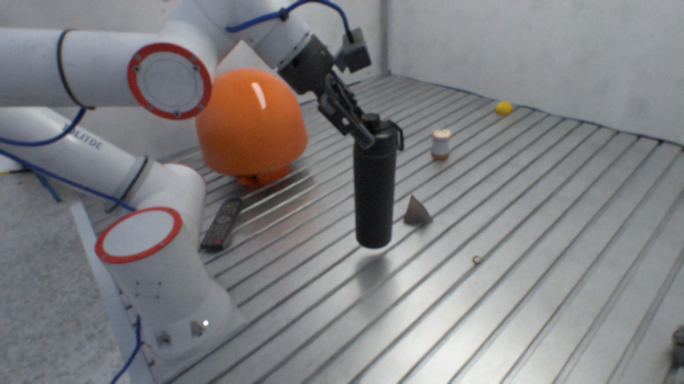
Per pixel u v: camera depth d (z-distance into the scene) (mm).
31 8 829
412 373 546
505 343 558
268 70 1277
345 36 518
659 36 892
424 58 1461
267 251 772
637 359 521
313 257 756
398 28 1505
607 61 1002
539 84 1171
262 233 821
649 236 708
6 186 2845
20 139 487
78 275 1963
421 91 1430
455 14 1286
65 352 1582
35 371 1520
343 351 584
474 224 781
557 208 799
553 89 1135
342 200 899
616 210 777
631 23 927
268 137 852
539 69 1150
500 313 601
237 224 855
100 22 918
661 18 875
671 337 542
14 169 3074
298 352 590
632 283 625
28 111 494
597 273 649
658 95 951
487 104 1275
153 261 471
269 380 545
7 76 329
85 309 1767
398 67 1604
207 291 574
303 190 945
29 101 352
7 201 2659
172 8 1012
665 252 673
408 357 554
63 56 335
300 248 770
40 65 332
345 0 1373
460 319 603
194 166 1103
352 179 970
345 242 772
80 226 911
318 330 607
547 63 1123
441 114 1243
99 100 364
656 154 933
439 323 596
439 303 641
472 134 1108
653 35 900
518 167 941
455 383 528
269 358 573
